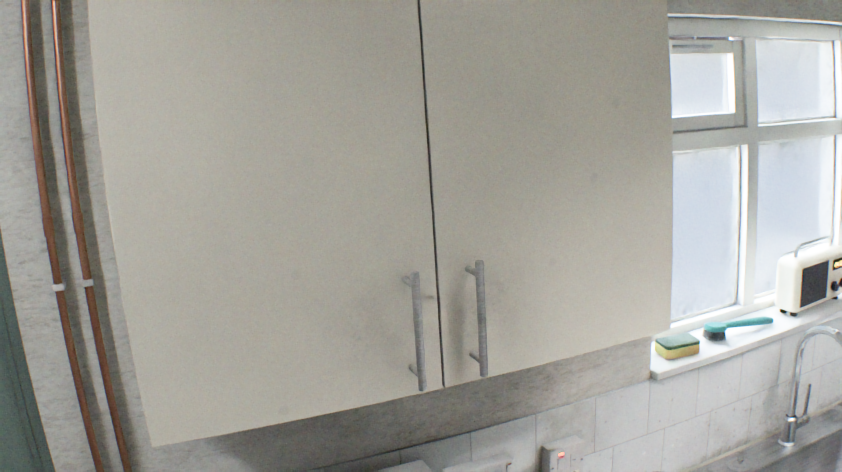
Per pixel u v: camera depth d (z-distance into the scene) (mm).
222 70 884
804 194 1938
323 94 935
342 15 924
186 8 854
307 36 914
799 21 1740
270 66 904
